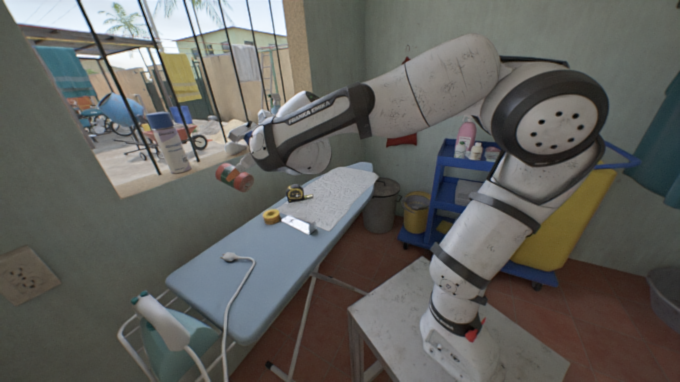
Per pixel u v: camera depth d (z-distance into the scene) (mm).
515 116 245
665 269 1362
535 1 1248
